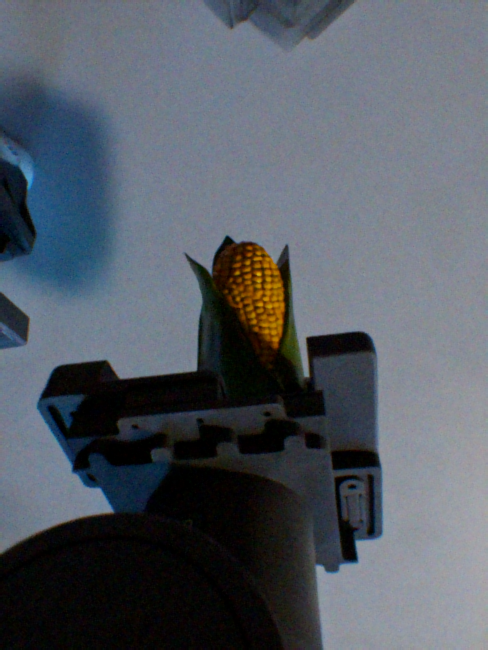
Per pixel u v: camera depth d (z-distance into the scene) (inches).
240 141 16.26
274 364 10.79
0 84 16.40
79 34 16.14
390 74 15.86
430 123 15.95
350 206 16.31
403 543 17.38
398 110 15.95
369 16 15.71
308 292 16.65
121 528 3.37
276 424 6.35
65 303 17.04
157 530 3.31
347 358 6.60
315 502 7.00
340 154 16.16
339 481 7.94
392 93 15.91
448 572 17.42
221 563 3.08
